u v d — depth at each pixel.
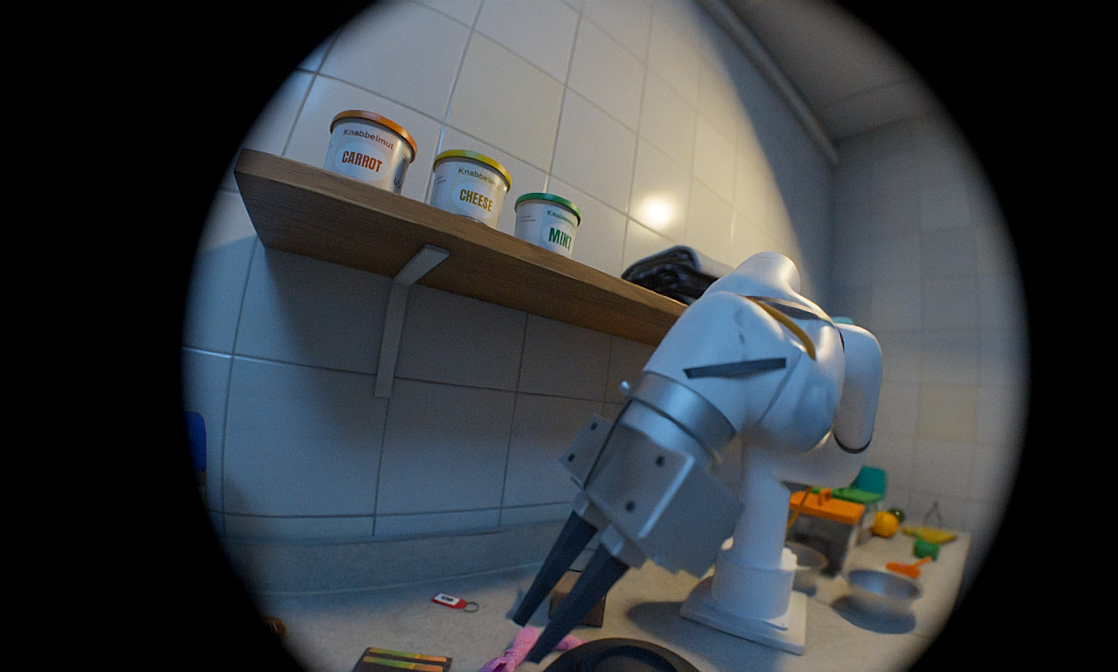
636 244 0.817
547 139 0.668
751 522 0.549
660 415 0.219
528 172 0.646
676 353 0.233
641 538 0.169
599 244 0.751
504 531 0.610
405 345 0.528
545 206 0.472
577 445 0.275
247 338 0.402
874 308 1.445
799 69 1.289
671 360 0.232
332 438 0.468
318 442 0.457
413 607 0.457
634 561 0.200
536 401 0.667
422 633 0.409
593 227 0.741
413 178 0.525
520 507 0.651
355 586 0.465
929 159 1.305
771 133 1.228
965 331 1.178
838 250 1.589
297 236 0.361
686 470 0.178
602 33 0.743
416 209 0.308
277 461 0.425
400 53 0.495
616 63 0.770
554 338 0.688
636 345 0.824
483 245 0.348
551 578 0.236
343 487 0.476
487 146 0.596
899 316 1.367
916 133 1.346
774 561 0.536
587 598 0.199
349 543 0.463
